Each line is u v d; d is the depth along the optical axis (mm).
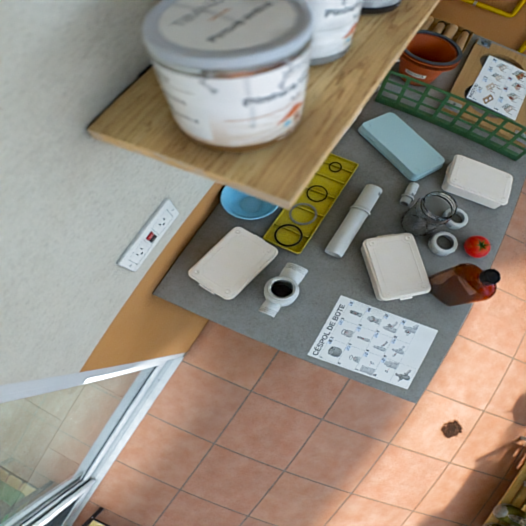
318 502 1471
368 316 781
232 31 200
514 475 1478
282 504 1470
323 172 855
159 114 330
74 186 372
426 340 769
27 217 332
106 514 1443
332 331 775
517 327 1655
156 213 584
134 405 1525
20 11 190
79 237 437
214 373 1616
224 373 1617
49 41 225
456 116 824
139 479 1494
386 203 840
